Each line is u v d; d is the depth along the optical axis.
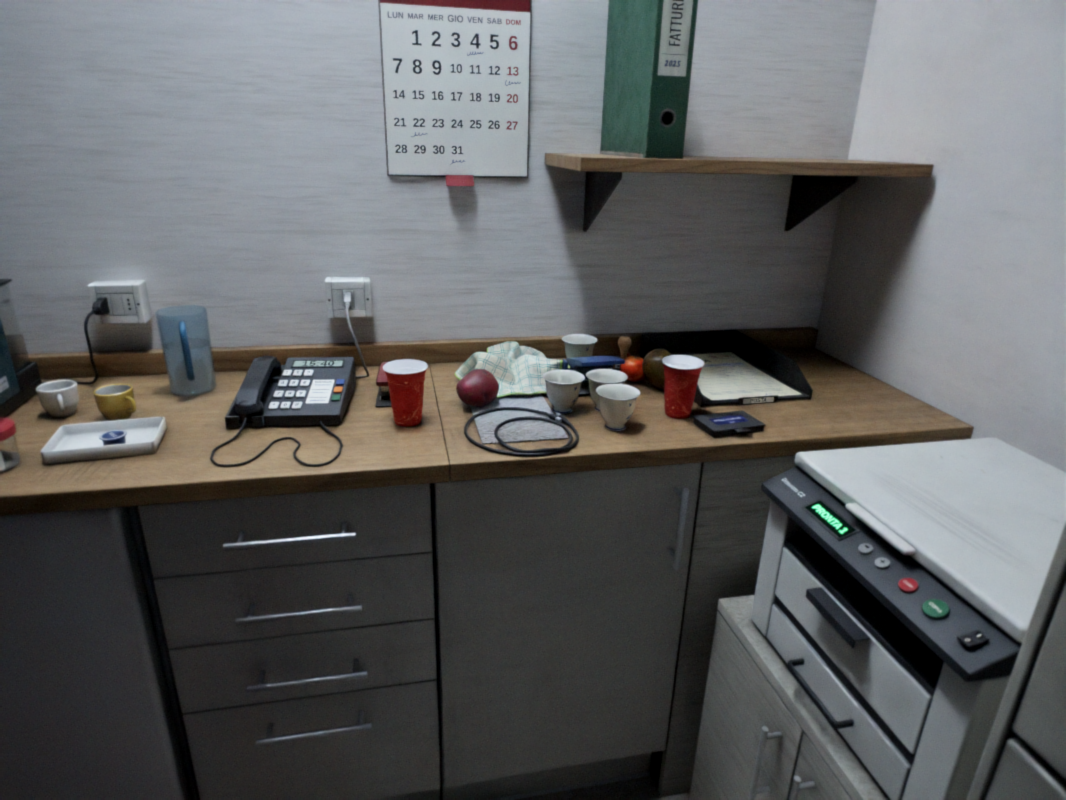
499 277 1.571
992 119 1.250
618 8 1.346
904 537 0.865
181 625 1.126
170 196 1.371
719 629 1.269
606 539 1.243
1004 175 1.232
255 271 1.456
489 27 1.375
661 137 1.242
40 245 1.354
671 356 1.317
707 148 1.564
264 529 1.095
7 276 1.362
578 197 1.542
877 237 1.559
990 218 1.265
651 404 1.370
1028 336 1.202
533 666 1.316
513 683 1.321
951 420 1.329
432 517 1.261
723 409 1.354
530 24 1.392
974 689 0.732
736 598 1.269
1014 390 1.234
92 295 1.365
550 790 1.540
